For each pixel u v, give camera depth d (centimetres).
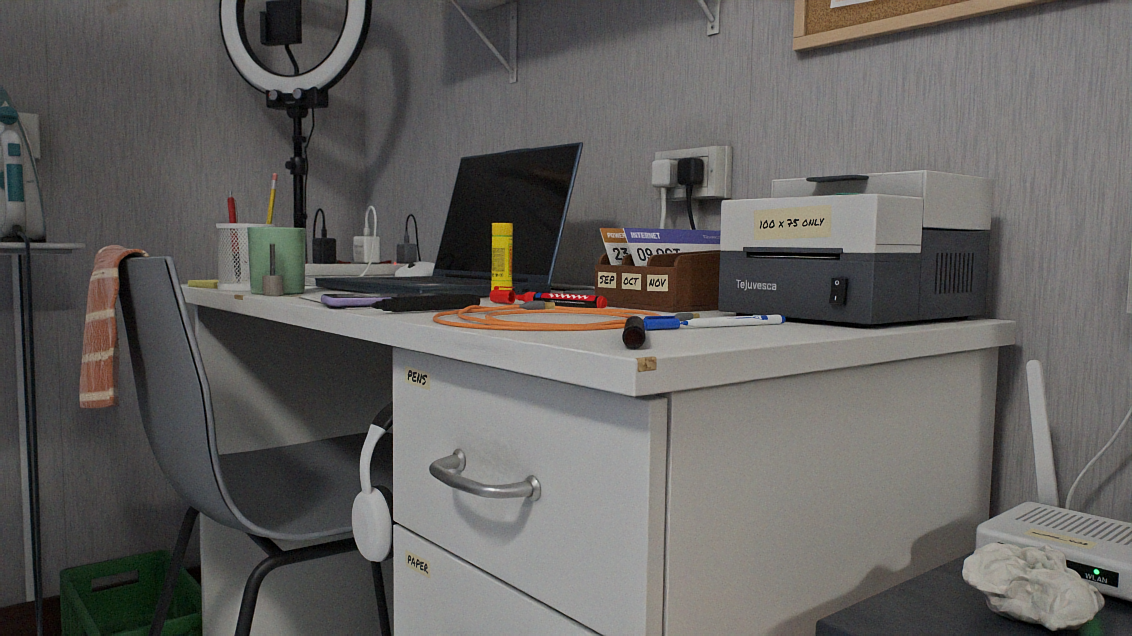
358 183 212.6
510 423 71.2
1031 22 90.3
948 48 97.4
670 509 60.0
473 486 68.3
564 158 127.3
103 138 176.6
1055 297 89.7
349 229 212.0
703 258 96.6
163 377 101.8
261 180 197.5
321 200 206.9
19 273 163.6
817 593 72.3
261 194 197.8
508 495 67.6
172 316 97.6
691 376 58.6
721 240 89.7
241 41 179.6
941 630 61.5
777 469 67.5
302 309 97.8
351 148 210.7
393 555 93.1
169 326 98.4
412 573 85.9
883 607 65.3
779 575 68.7
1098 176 86.1
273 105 177.3
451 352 72.7
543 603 69.7
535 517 69.1
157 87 182.3
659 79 132.9
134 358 112.1
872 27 102.7
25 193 147.4
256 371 147.0
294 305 99.7
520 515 70.7
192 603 169.3
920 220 80.6
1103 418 86.7
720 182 121.3
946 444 84.5
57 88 170.9
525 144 160.8
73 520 178.6
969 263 87.3
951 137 97.5
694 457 61.2
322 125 205.7
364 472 92.3
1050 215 89.7
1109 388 86.2
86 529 180.2
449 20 179.6
